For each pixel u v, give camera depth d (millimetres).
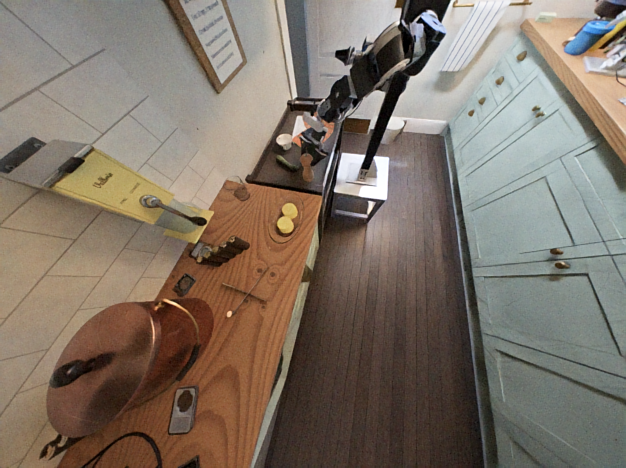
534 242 774
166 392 355
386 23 1114
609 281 537
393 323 1108
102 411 216
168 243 450
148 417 339
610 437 475
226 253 433
